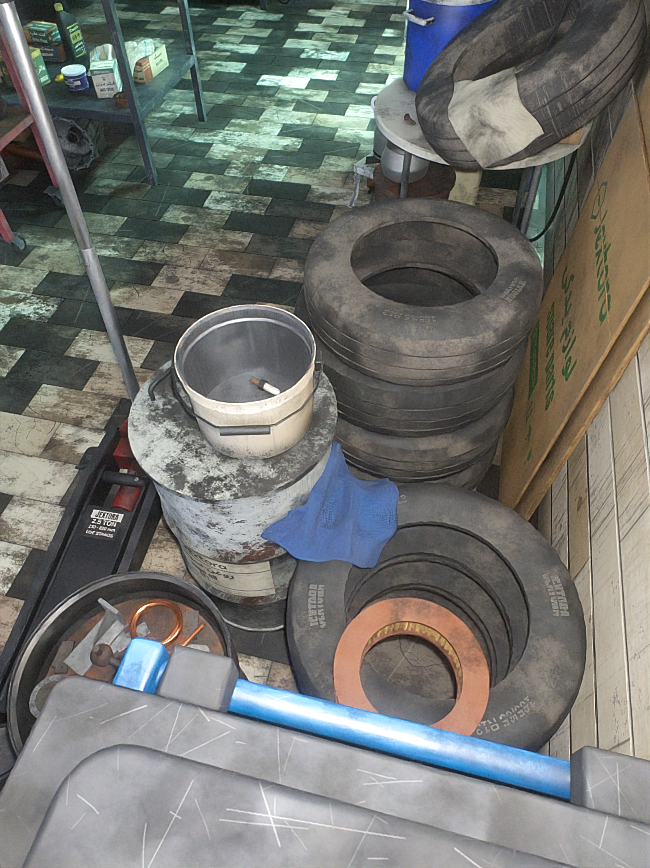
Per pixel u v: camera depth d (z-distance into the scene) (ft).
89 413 6.560
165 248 8.406
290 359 3.693
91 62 9.247
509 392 5.100
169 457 3.504
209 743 1.617
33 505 5.848
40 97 3.542
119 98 8.721
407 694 3.201
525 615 3.928
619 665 3.101
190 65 9.845
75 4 14.692
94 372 6.943
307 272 4.378
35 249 8.455
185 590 3.799
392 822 1.442
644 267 3.274
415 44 6.086
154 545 5.553
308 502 3.704
